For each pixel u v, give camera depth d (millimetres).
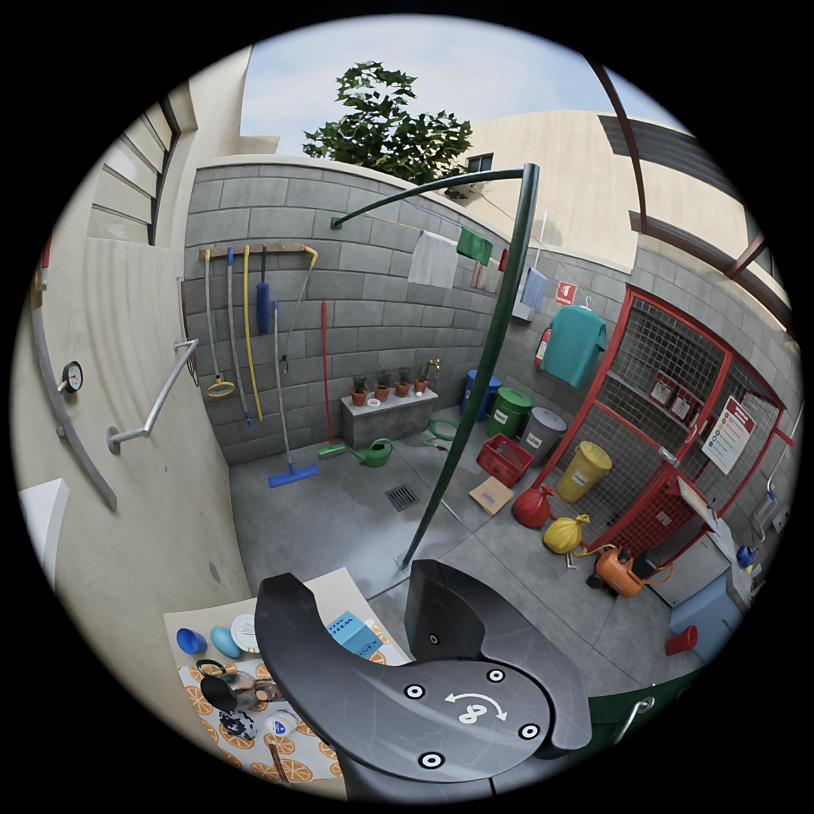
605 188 1306
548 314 1977
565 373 1731
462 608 67
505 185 2572
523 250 371
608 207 1459
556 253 1663
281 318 1272
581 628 733
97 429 171
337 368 1735
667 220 791
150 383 472
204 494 818
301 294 1231
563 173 1671
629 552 857
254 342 1240
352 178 940
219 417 1308
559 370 1772
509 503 1734
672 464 738
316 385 1701
